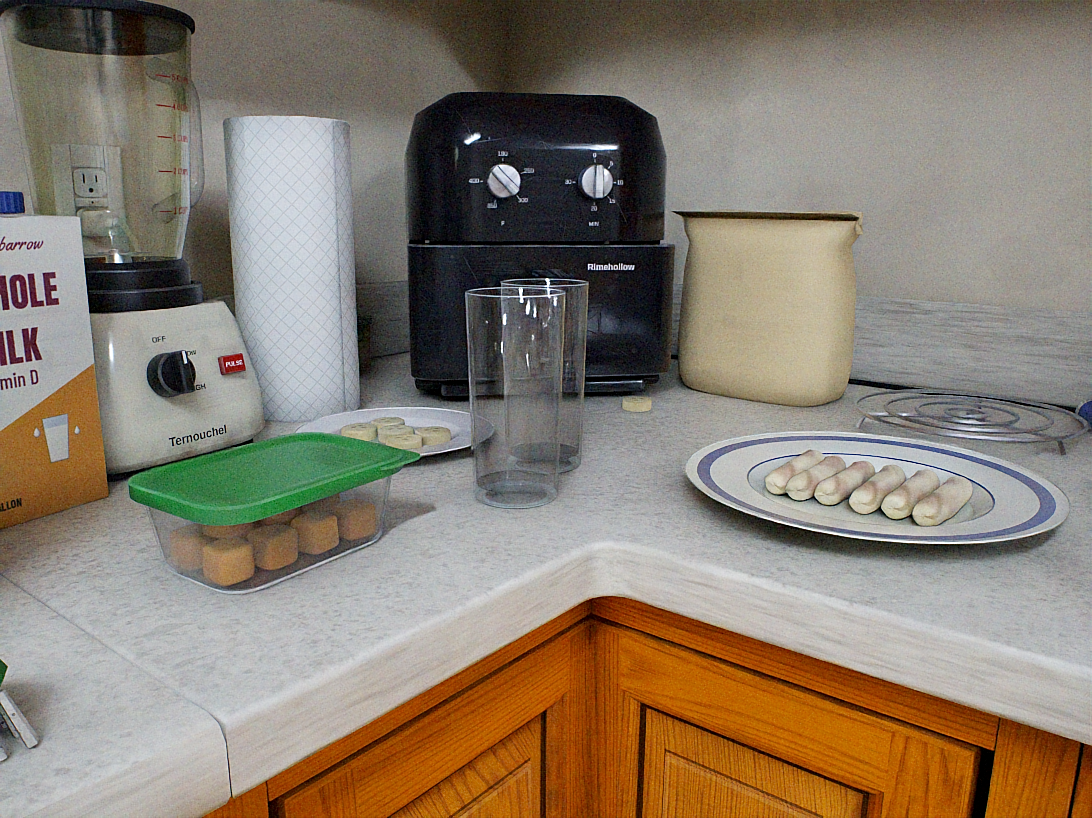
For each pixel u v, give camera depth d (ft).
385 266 3.973
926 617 1.442
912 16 3.185
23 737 1.060
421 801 1.689
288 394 2.715
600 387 3.069
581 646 1.996
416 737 1.601
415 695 1.417
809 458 2.109
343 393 2.811
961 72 3.116
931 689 1.422
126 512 1.917
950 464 2.135
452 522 1.874
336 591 1.532
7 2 1.982
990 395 2.919
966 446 2.502
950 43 3.122
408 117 3.951
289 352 2.686
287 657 1.303
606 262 2.935
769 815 1.800
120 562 1.645
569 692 1.985
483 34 4.242
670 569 1.708
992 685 1.360
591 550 1.759
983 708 1.376
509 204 2.841
